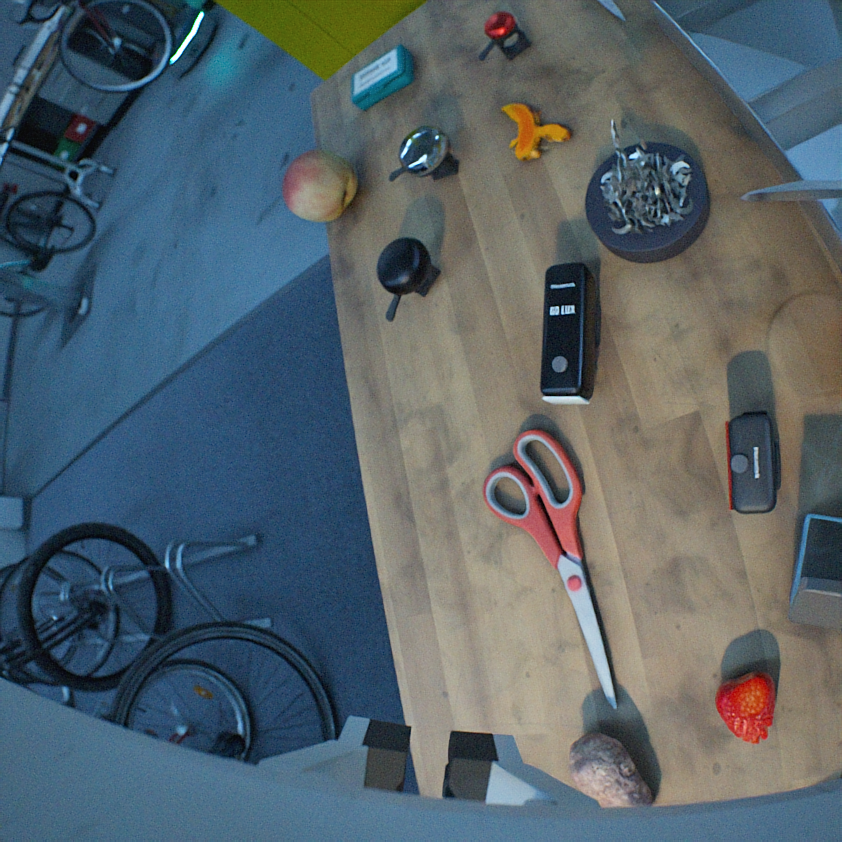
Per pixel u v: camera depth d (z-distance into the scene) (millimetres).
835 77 279
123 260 3125
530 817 61
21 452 4112
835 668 257
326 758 87
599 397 387
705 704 302
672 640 325
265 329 1993
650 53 393
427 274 462
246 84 2558
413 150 466
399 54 554
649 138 387
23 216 5074
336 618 1557
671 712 315
